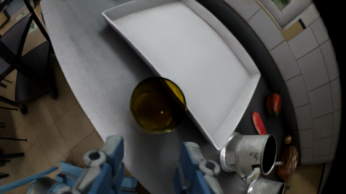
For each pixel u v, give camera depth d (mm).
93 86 234
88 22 267
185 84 266
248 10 257
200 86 272
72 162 928
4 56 276
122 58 258
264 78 361
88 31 260
